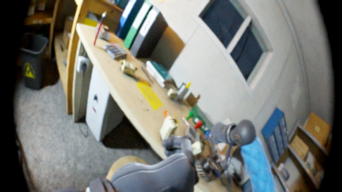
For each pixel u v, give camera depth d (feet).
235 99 2.664
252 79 2.681
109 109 1.902
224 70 2.565
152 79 2.017
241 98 2.609
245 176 1.685
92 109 1.862
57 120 1.323
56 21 1.319
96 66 0.990
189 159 0.350
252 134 0.611
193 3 2.303
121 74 1.270
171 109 1.814
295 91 1.799
